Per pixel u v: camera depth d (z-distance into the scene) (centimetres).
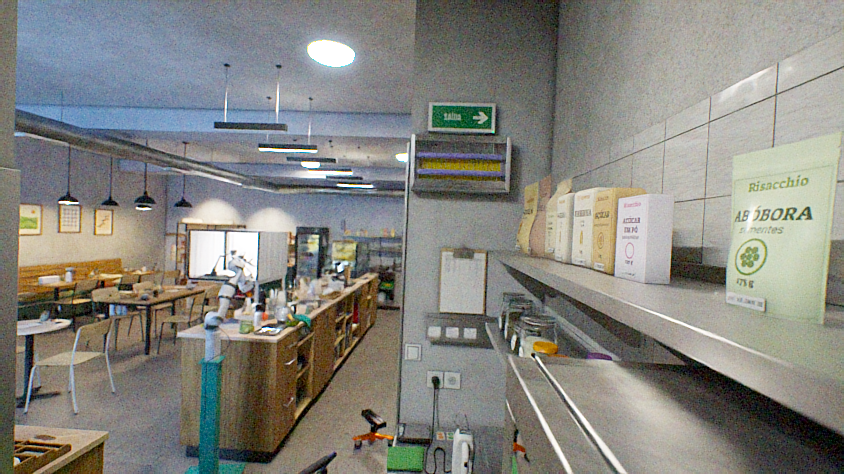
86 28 260.0
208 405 264.4
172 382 435.8
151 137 476.6
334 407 392.3
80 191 739.5
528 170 186.9
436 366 191.0
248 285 322.6
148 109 436.7
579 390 32.8
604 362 40.5
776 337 29.9
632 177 104.3
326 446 322.0
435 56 188.5
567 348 140.6
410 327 191.4
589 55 141.6
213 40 269.4
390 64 296.0
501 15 186.4
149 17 242.3
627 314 43.9
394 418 374.8
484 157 180.7
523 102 186.5
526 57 186.1
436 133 186.8
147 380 438.3
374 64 297.3
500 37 186.6
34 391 392.6
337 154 670.6
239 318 348.5
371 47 269.6
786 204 39.0
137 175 874.8
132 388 416.0
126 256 854.2
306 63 300.8
